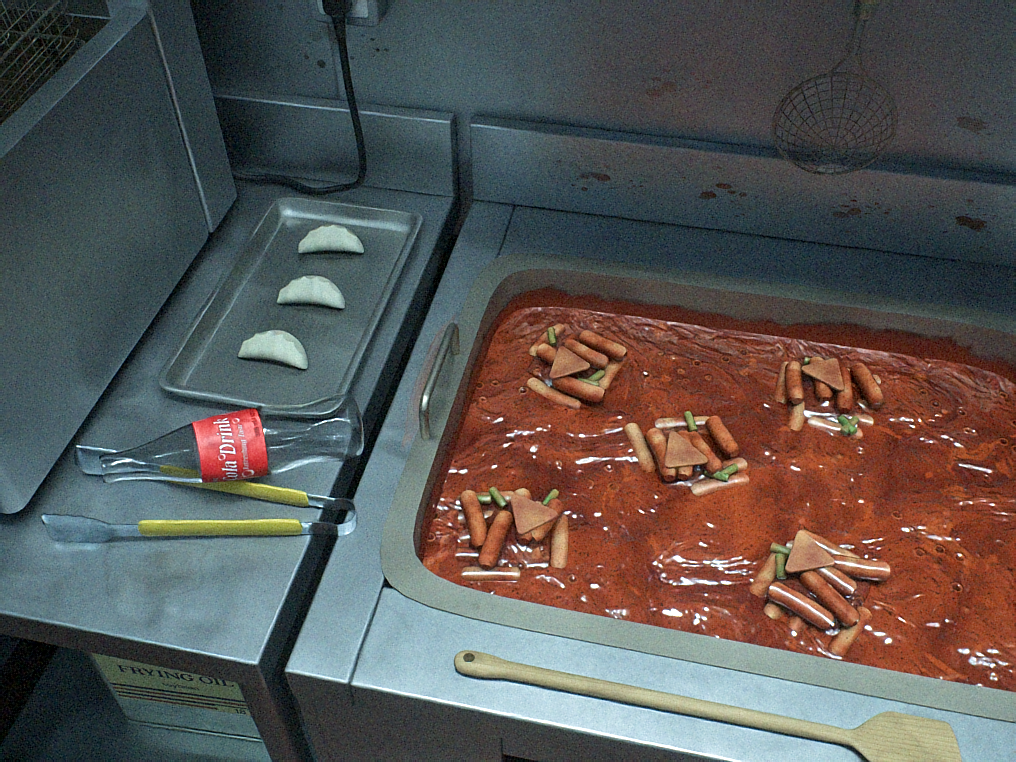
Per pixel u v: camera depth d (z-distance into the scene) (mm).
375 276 1034
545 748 737
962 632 801
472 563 847
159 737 1340
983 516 881
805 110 987
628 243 1075
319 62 1067
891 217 1030
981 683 771
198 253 1066
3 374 757
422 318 1221
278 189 1147
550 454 933
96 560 795
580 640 742
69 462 866
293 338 942
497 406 975
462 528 874
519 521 851
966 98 943
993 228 1014
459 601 764
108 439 884
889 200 1016
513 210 1120
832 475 914
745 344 1035
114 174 864
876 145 997
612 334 1046
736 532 870
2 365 755
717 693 714
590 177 1074
